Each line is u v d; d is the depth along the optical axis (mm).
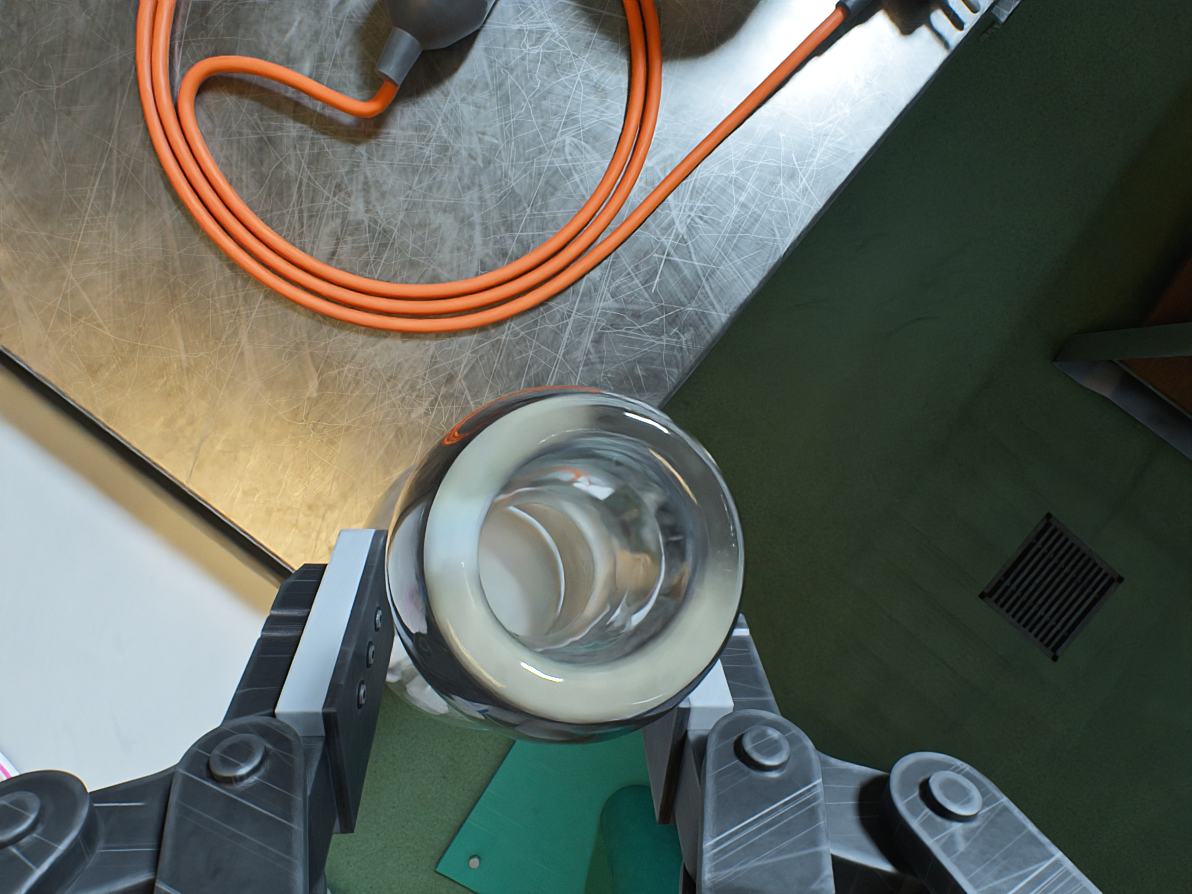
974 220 1311
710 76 372
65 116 350
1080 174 1321
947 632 1359
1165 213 1338
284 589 106
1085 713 1391
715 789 76
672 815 97
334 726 84
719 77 373
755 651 101
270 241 355
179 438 364
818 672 1345
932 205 1304
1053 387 1343
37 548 410
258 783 74
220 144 356
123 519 413
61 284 355
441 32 331
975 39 1290
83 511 411
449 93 363
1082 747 1395
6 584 410
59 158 351
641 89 364
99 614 415
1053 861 72
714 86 373
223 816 71
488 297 364
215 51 353
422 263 367
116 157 353
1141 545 1377
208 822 70
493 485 51
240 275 361
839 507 1327
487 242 369
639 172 368
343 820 93
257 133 357
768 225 379
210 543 417
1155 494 1373
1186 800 1420
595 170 371
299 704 84
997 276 1321
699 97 372
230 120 356
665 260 377
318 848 83
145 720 421
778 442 1311
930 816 75
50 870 66
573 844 1317
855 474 1326
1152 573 1383
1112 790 1406
